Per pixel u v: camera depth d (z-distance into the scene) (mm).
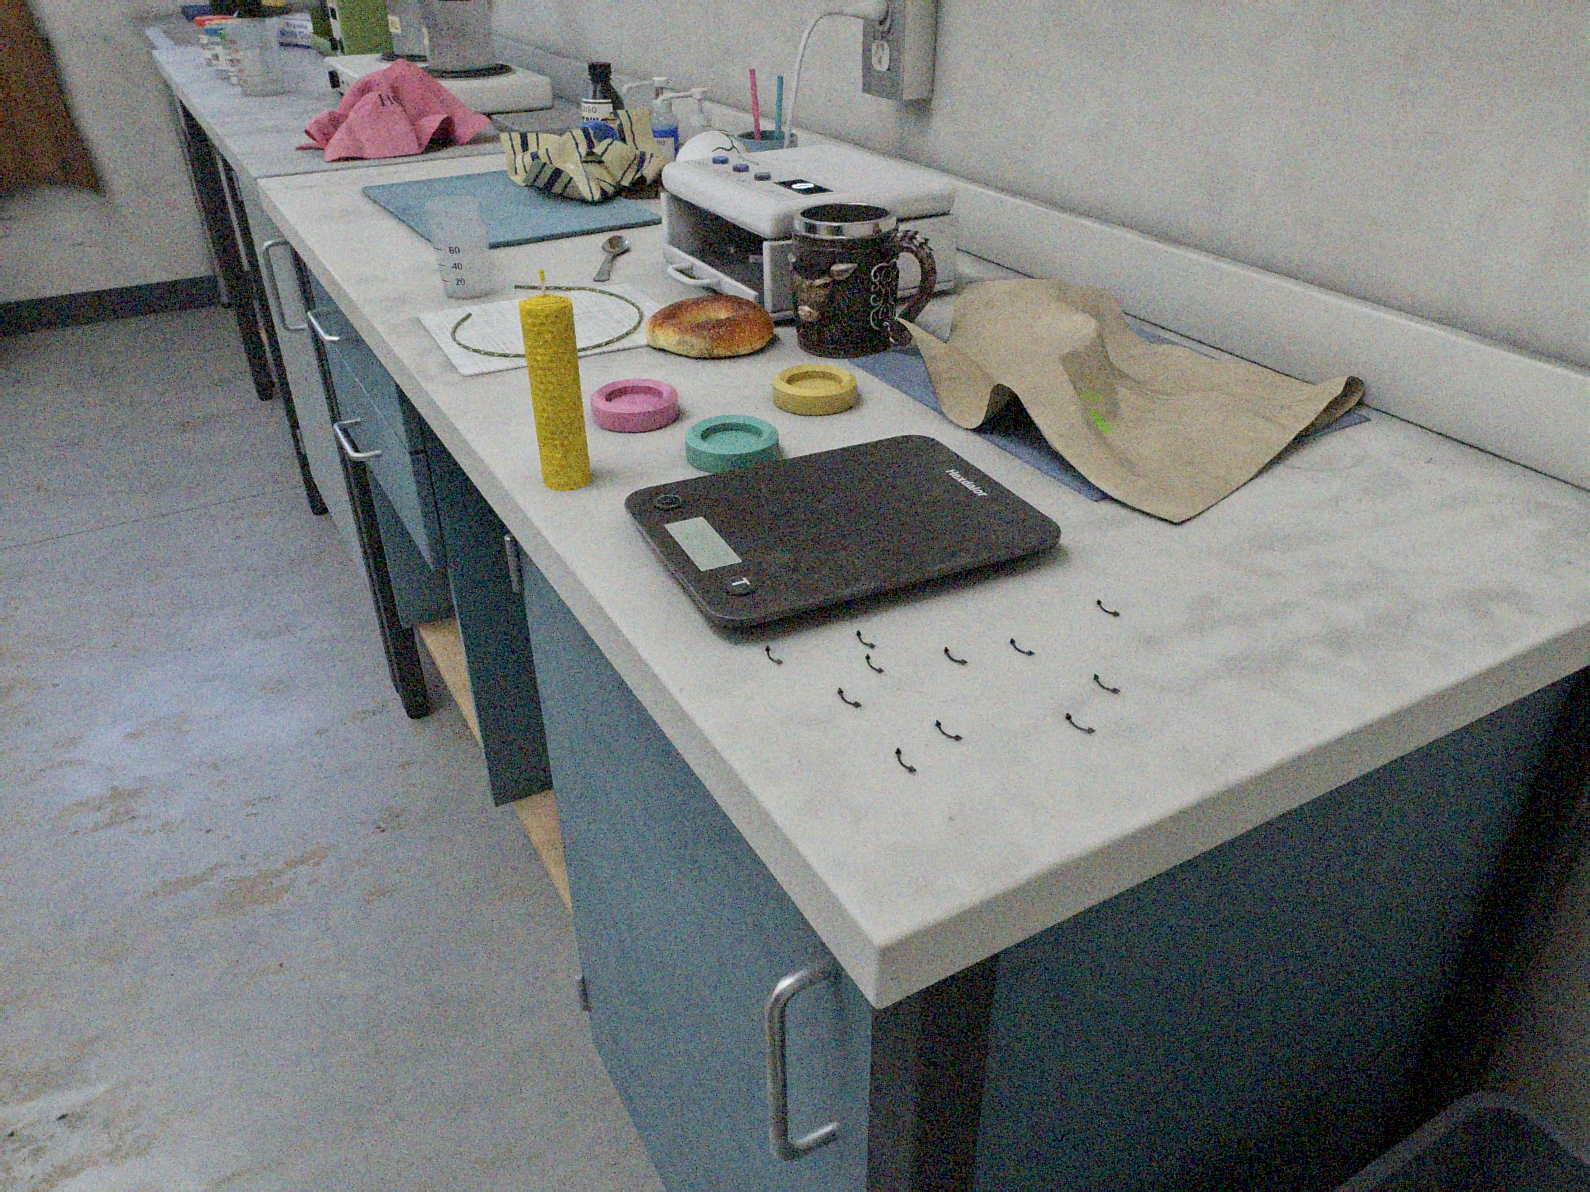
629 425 840
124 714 2062
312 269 1326
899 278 1083
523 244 1291
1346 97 850
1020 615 631
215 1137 1362
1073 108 1088
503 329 1035
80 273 3847
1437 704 579
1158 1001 664
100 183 3764
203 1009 1518
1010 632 617
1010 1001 581
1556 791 786
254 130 1908
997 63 1161
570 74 2114
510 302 1102
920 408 881
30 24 3452
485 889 1698
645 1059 1026
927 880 464
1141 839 495
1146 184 1036
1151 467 779
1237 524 720
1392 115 823
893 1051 528
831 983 577
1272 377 908
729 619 598
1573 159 730
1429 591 650
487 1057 1454
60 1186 1312
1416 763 692
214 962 1585
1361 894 739
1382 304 868
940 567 640
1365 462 795
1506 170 766
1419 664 590
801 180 1067
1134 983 639
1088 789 510
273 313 2227
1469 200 792
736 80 1631
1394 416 864
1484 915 861
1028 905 474
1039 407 773
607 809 898
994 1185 666
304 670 2175
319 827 1811
